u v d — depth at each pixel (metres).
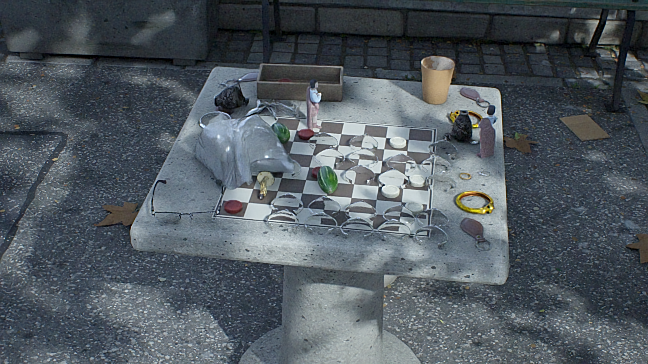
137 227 1.821
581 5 3.590
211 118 2.177
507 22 4.289
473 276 1.772
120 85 3.905
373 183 1.963
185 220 1.839
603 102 3.877
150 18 3.927
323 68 2.314
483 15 4.287
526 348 2.643
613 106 3.807
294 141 2.098
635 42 4.309
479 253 1.772
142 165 3.394
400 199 1.916
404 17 4.321
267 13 3.701
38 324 2.679
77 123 3.636
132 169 3.371
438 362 2.589
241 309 2.754
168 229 1.817
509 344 2.655
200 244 1.812
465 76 4.046
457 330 2.699
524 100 3.875
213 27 4.142
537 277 2.909
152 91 3.867
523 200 3.262
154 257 2.950
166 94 3.848
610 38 4.302
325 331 2.208
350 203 1.900
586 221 3.165
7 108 3.723
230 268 2.913
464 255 1.767
